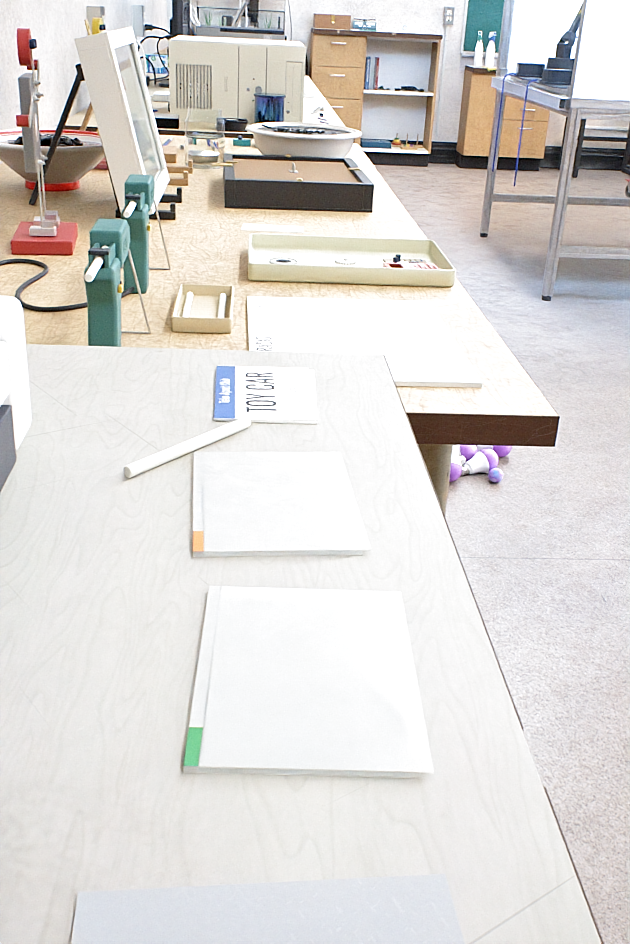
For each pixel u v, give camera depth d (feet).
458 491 7.837
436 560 1.574
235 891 0.965
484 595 6.448
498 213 18.967
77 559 1.525
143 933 0.917
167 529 1.625
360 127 23.573
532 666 5.768
